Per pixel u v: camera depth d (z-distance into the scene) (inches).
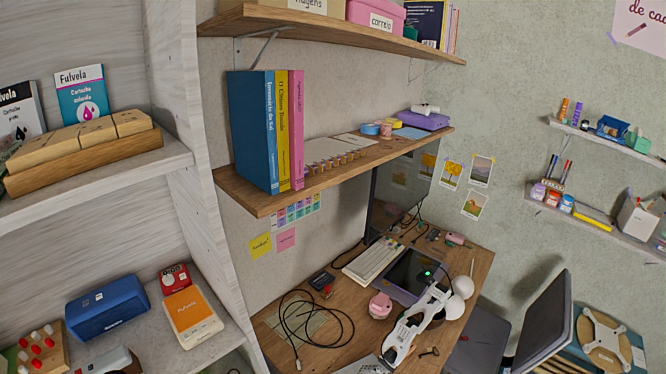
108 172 7.02
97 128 7.48
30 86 7.12
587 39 22.58
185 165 8.90
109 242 14.66
